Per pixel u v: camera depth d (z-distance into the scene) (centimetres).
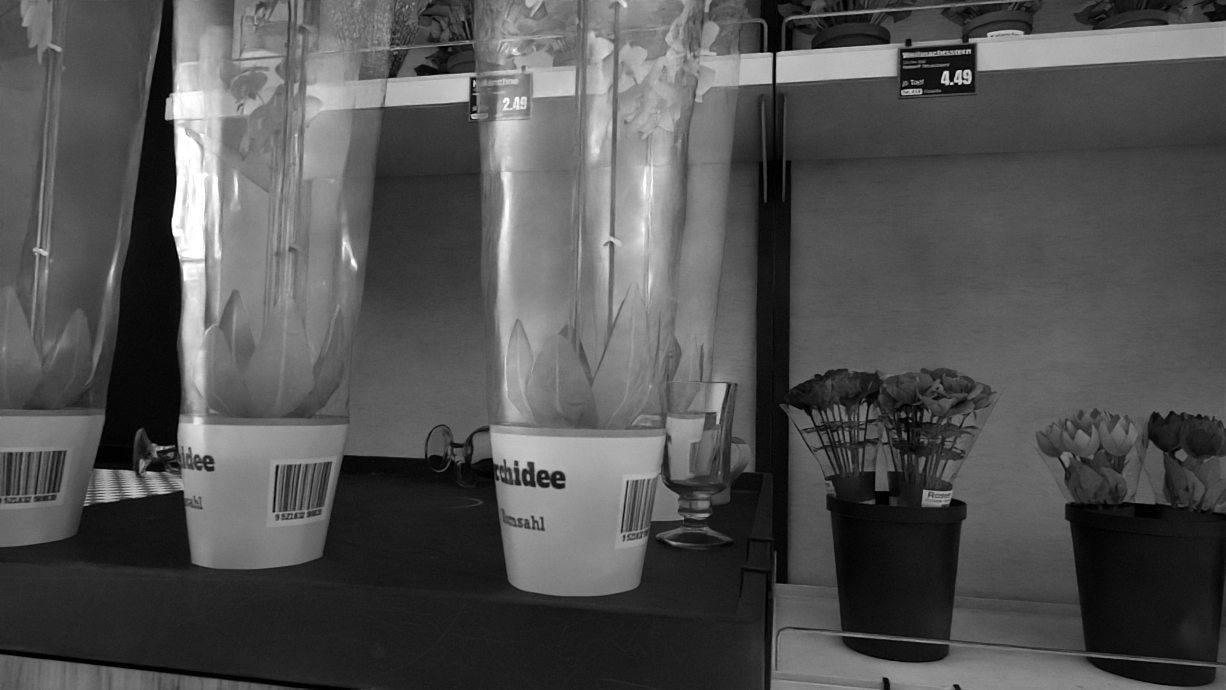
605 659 37.9
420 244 171.9
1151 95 117.7
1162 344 140.1
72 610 44.5
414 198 172.9
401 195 173.6
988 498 144.5
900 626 112.0
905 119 130.0
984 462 145.0
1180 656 104.6
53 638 44.6
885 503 130.1
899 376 112.4
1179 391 139.1
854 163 153.5
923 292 149.2
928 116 128.4
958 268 148.2
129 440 162.7
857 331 151.3
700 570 61.5
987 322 146.5
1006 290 146.1
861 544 114.5
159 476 115.7
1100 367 142.0
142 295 165.6
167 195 172.1
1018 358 145.0
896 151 146.6
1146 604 105.8
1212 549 104.4
